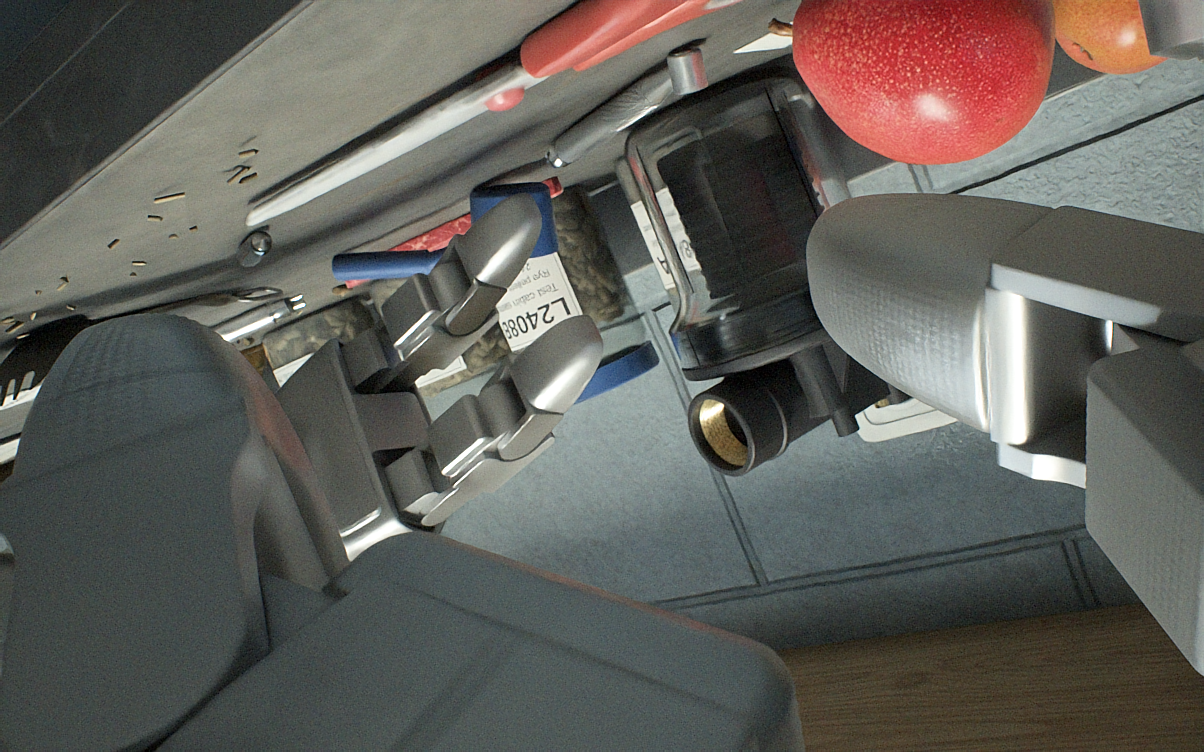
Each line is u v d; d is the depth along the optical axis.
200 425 0.067
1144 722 0.646
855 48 0.357
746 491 0.946
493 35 0.269
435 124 0.306
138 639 0.052
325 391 0.450
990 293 0.121
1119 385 0.105
